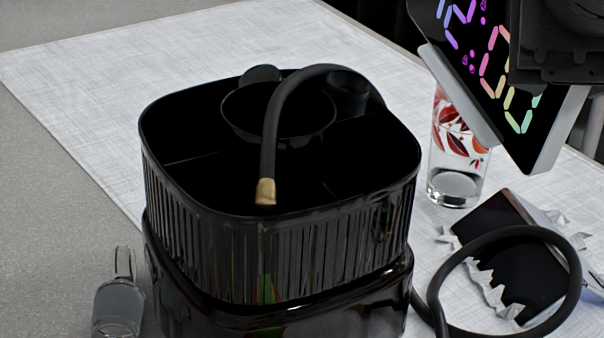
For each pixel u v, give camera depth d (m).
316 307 0.717
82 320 0.814
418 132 1.126
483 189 1.027
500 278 0.876
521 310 0.840
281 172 0.709
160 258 0.761
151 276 0.798
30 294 0.840
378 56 1.303
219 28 1.355
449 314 0.846
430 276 0.891
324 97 0.755
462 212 0.986
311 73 0.769
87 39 1.299
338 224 0.679
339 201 0.667
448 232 0.949
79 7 1.395
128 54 1.266
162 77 1.214
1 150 1.043
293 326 0.712
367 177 0.824
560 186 1.040
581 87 0.531
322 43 1.330
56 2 1.407
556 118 0.547
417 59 1.305
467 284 0.884
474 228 0.934
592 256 0.925
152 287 0.804
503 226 0.914
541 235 0.868
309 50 1.308
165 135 0.806
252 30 1.356
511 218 0.915
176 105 0.801
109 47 1.281
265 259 0.669
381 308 0.760
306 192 0.720
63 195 0.975
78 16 1.367
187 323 0.737
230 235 0.657
